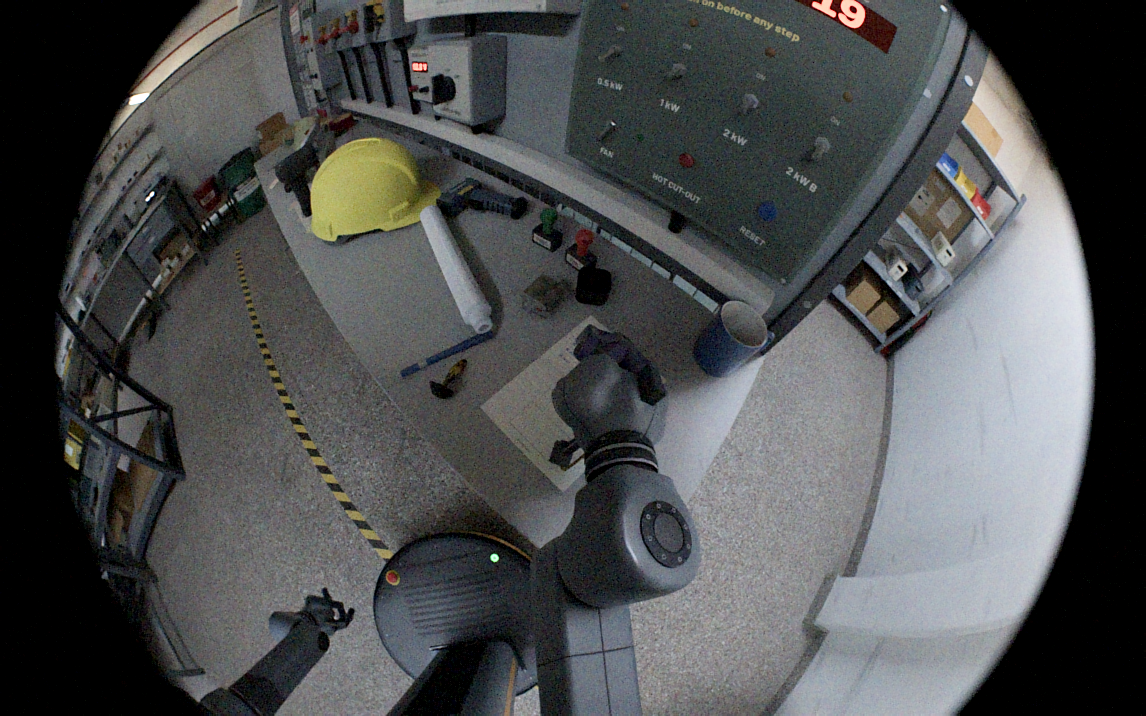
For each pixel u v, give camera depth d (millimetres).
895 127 117
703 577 1038
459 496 1102
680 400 436
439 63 373
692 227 441
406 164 467
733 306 421
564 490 363
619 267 541
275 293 1403
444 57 357
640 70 239
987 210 536
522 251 533
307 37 438
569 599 194
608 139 331
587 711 129
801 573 1041
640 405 259
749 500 1204
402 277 482
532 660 657
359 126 799
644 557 161
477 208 551
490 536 900
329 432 1122
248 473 936
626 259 552
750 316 420
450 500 1089
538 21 301
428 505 1067
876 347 1737
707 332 429
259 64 916
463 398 402
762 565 1065
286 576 779
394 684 671
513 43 354
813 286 348
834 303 1919
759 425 1379
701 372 462
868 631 563
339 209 427
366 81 603
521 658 656
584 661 160
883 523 1000
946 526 570
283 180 419
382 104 660
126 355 838
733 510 1179
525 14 297
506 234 550
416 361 417
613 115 301
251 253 1537
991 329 663
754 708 693
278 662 192
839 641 707
